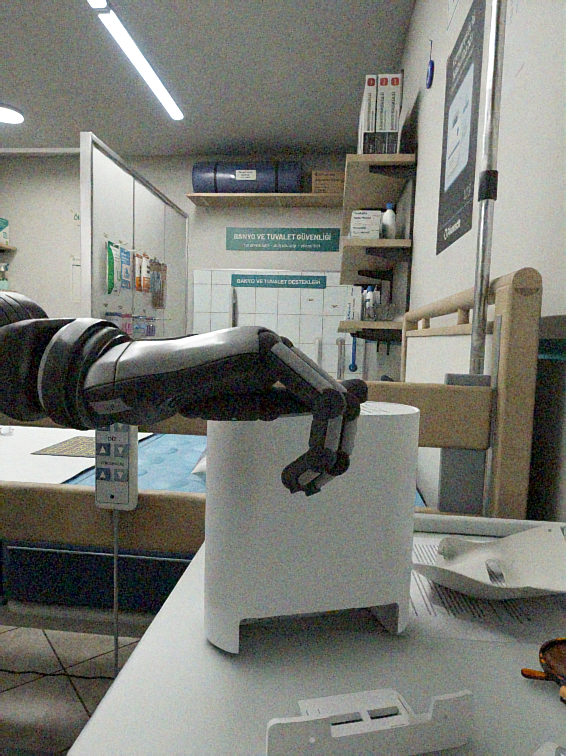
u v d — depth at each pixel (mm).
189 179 4405
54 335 273
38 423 752
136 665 361
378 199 2591
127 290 3215
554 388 703
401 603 399
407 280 2115
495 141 714
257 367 257
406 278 2241
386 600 391
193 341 261
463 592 446
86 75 3082
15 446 1405
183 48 2760
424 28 2002
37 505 763
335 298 4336
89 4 2414
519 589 416
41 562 828
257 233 4375
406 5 2352
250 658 373
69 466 1211
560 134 716
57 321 285
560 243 702
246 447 356
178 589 471
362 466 375
